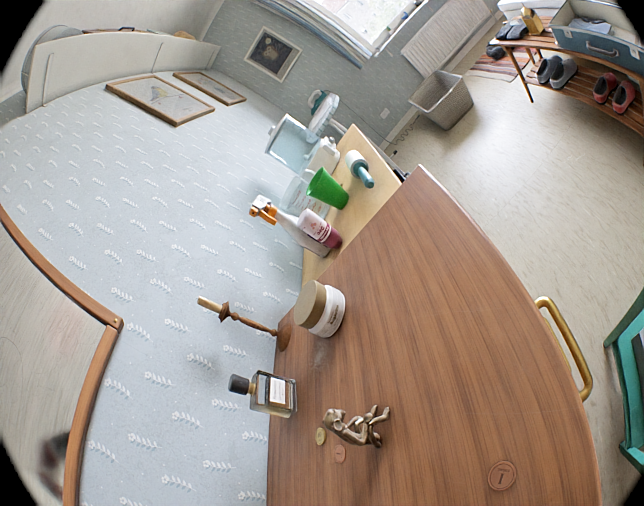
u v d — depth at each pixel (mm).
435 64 1685
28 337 90
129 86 582
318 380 277
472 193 1125
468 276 162
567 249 552
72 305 192
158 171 514
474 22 1281
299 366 334
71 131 292
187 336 349
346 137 907
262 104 1740
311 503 172
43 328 125
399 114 2129
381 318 232
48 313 144
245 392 264
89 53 277
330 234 491
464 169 1239
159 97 702
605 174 388
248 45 1575
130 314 286
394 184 429
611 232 358
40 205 177
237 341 417
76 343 173
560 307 523
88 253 262
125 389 213
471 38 1463
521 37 498
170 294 370
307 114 2111
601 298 363
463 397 123
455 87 1221
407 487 115
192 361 328
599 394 249
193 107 853
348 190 624
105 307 239
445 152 1460
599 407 226
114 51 417
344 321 286
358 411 197
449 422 121
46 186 198
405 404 160
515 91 956
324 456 200
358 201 539
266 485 261
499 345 117
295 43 1624
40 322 123
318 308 275
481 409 107
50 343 129
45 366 104
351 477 159
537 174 755
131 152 465
